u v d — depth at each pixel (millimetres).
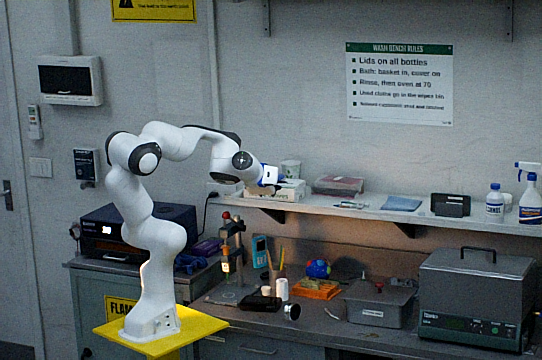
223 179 3550
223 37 4148
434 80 3794
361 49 3891
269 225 4280
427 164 3895
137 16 4302
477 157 3800
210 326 3565
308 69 4016
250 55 4114
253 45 4097
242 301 3793
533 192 3496
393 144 3937
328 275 4011
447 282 3392
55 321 4964
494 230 3551
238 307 3820
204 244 4232
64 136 4646
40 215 4832
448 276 3385
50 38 4539
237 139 3592
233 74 4171
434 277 3409
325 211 3829
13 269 5003
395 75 3857
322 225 4167
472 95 3747
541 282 3777
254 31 4078
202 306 3844
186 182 4412
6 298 5075
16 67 4667
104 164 4585
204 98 4263
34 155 4754
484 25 3662
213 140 3567
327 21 3928
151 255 3455
